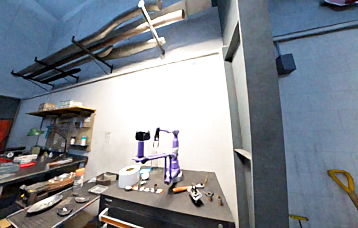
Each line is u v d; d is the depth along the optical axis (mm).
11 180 752
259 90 522
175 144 720
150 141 1117
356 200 541
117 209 479
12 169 820
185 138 1005
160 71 1259
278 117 490
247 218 707
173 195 514
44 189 686
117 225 424
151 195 513
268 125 502
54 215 523
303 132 731
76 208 578
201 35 1335
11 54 2464
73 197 673
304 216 644
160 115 1139
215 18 1319
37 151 1540
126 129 1252
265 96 513
